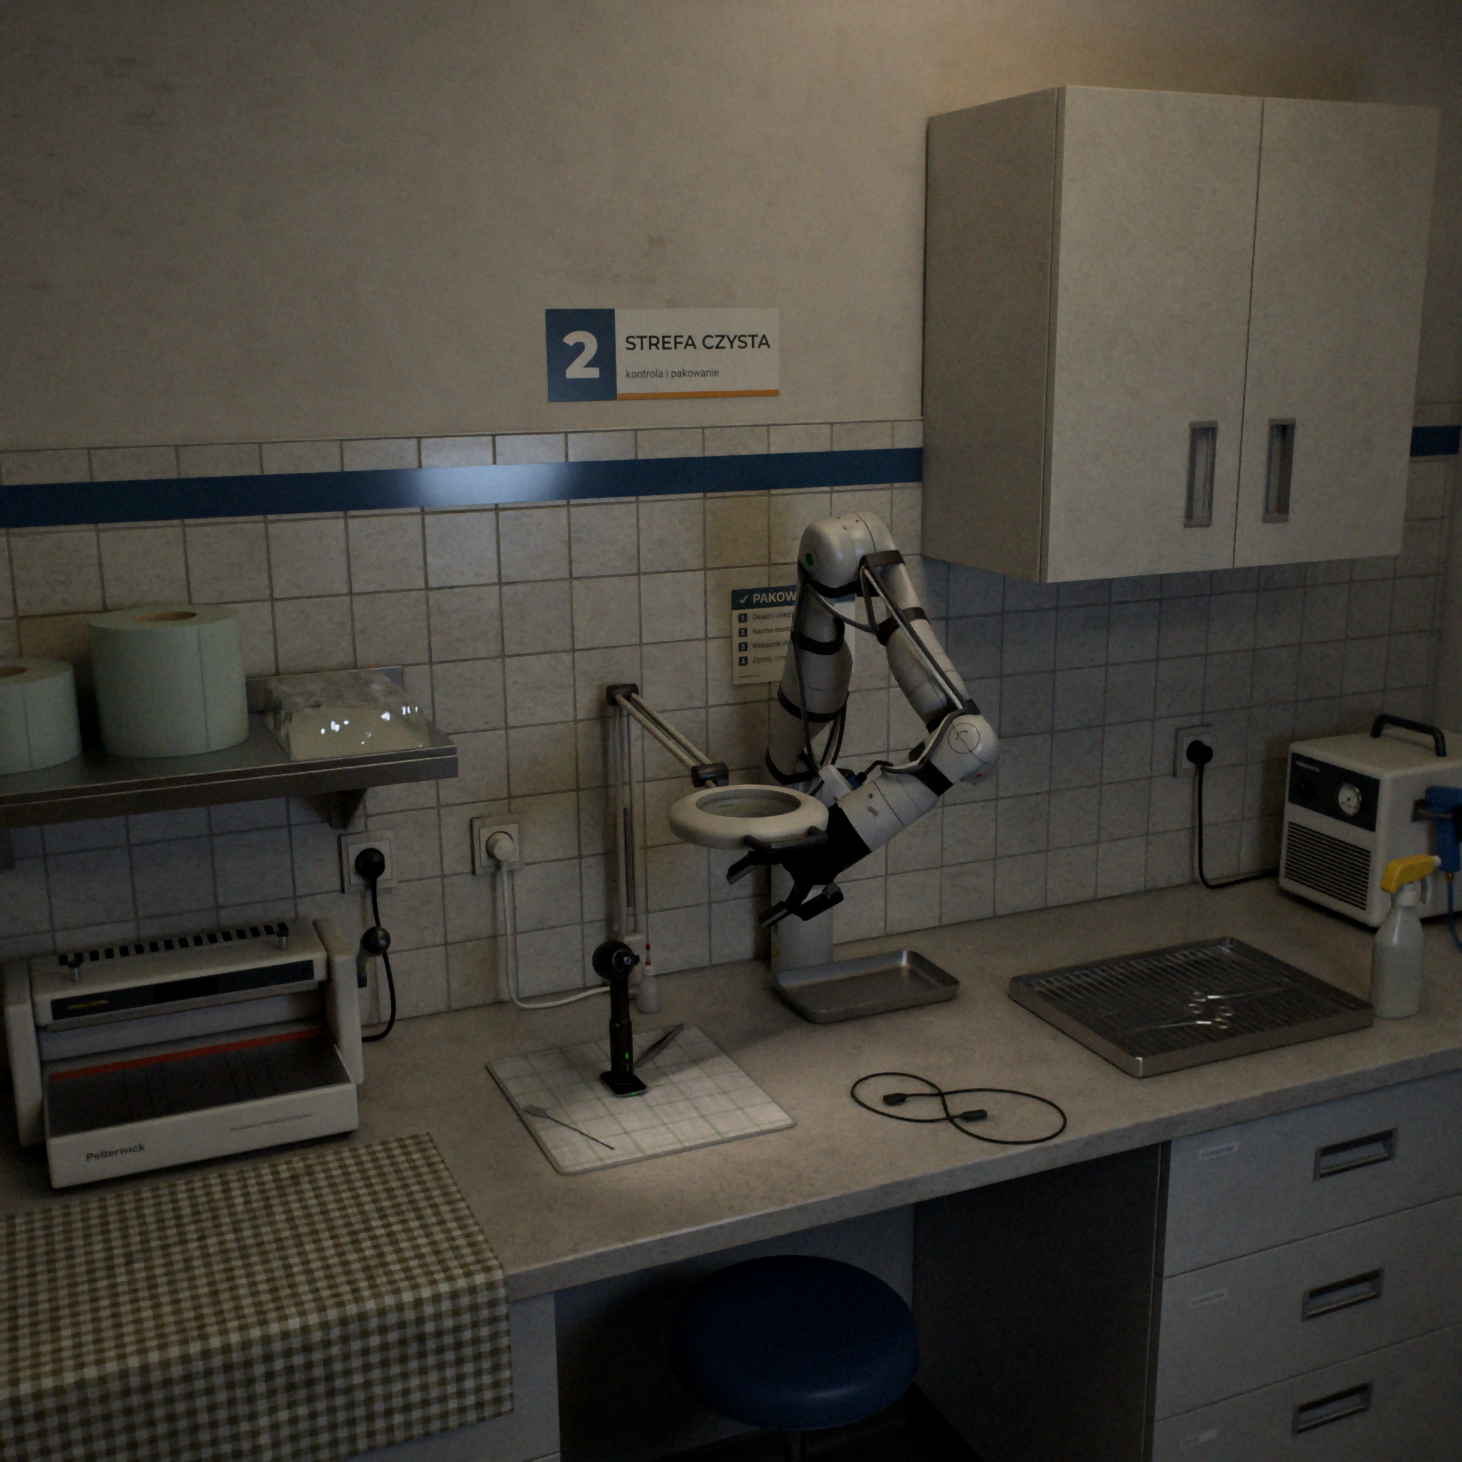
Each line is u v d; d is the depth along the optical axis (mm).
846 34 2235
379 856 2186
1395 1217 2237
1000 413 2213
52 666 1888
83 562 1983
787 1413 2021
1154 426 2171
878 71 2265
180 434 2003
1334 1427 2282
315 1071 1951
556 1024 2260
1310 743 2654
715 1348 2102
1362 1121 2169
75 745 1876
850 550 2047
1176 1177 2054
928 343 2365
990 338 2216
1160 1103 2012
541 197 2117
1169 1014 2266
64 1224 1760
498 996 2330
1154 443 2176
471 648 2202
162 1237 1733
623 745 2323
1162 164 2088
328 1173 1862
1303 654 2795
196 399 2002
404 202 2050
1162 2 2420
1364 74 2594
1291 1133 2120
